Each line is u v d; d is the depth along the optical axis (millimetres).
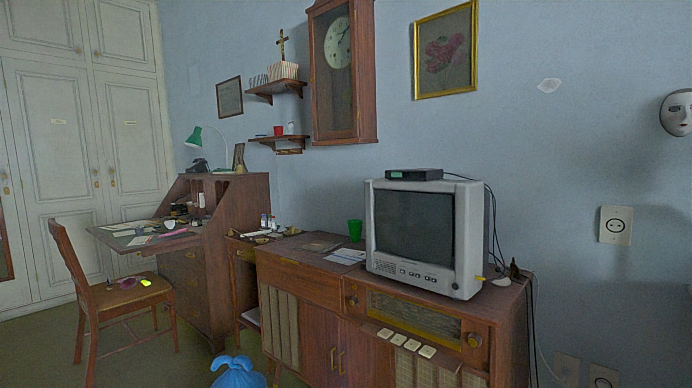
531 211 1085
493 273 1079
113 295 1709
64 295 2659
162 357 1881
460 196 825
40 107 2460
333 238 1619
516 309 922
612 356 980
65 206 2606
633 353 945
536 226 1080
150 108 3028
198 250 1862
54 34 2496
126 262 2957
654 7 833
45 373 1771
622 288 945
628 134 896
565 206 1017
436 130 1283
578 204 993
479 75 1147
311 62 1516
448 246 870
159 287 1835
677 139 833
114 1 2777
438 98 1261
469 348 833
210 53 2463
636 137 886
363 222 1604
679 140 831
